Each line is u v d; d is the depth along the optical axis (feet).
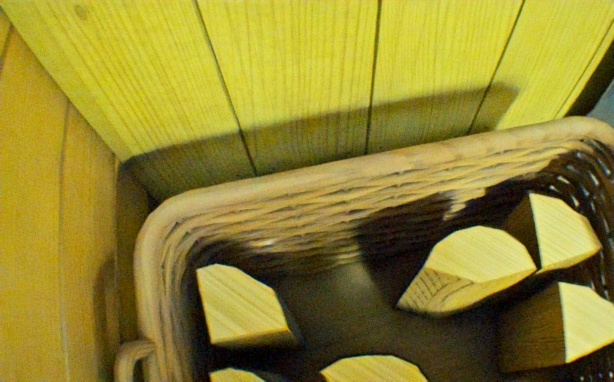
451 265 1.388
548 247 1.435
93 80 1.304
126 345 1.061
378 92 1.672
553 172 1.677
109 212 1.555
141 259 1.281
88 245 1.336
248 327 1.365
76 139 1.382
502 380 1.916
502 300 2.040
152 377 1.143
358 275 2.172
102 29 1.134
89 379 1.123
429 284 1.537
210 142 1.762
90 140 1.494
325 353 2.033
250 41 1.311
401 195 1.622
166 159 1.808
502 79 1.728
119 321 1.446
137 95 1.419
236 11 1.194
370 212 1.664
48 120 1.204
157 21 1.161
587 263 1.645
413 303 1.877
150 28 1.178
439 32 1.417
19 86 1.051
